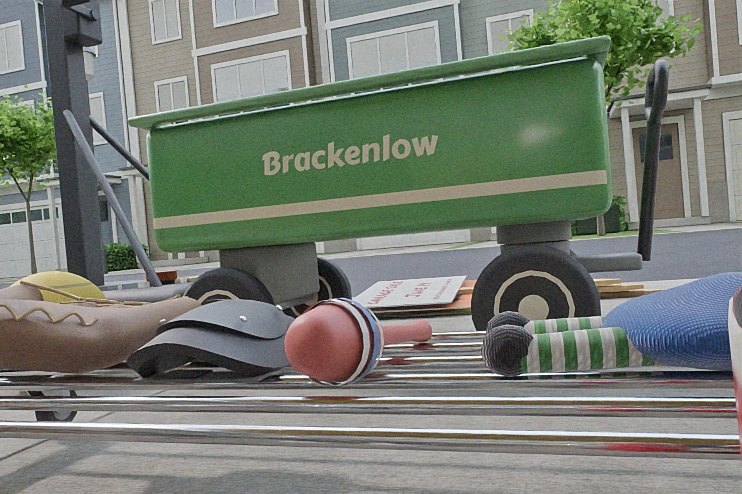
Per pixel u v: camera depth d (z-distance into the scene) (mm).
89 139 1706
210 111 1057
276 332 501
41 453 720
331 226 1017
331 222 1015
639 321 375
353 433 315
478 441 294
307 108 1023
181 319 462
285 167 1037
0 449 750
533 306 906
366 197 994
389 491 529
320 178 1018
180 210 1106
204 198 1089
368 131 988
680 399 323
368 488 539
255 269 1143
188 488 574
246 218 1064
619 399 332
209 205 1086
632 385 383
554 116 898
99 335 515
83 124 1689
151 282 1367
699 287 385
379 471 577
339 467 596
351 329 404
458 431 301
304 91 998
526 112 910
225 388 476
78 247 1662
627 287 1699
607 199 888
